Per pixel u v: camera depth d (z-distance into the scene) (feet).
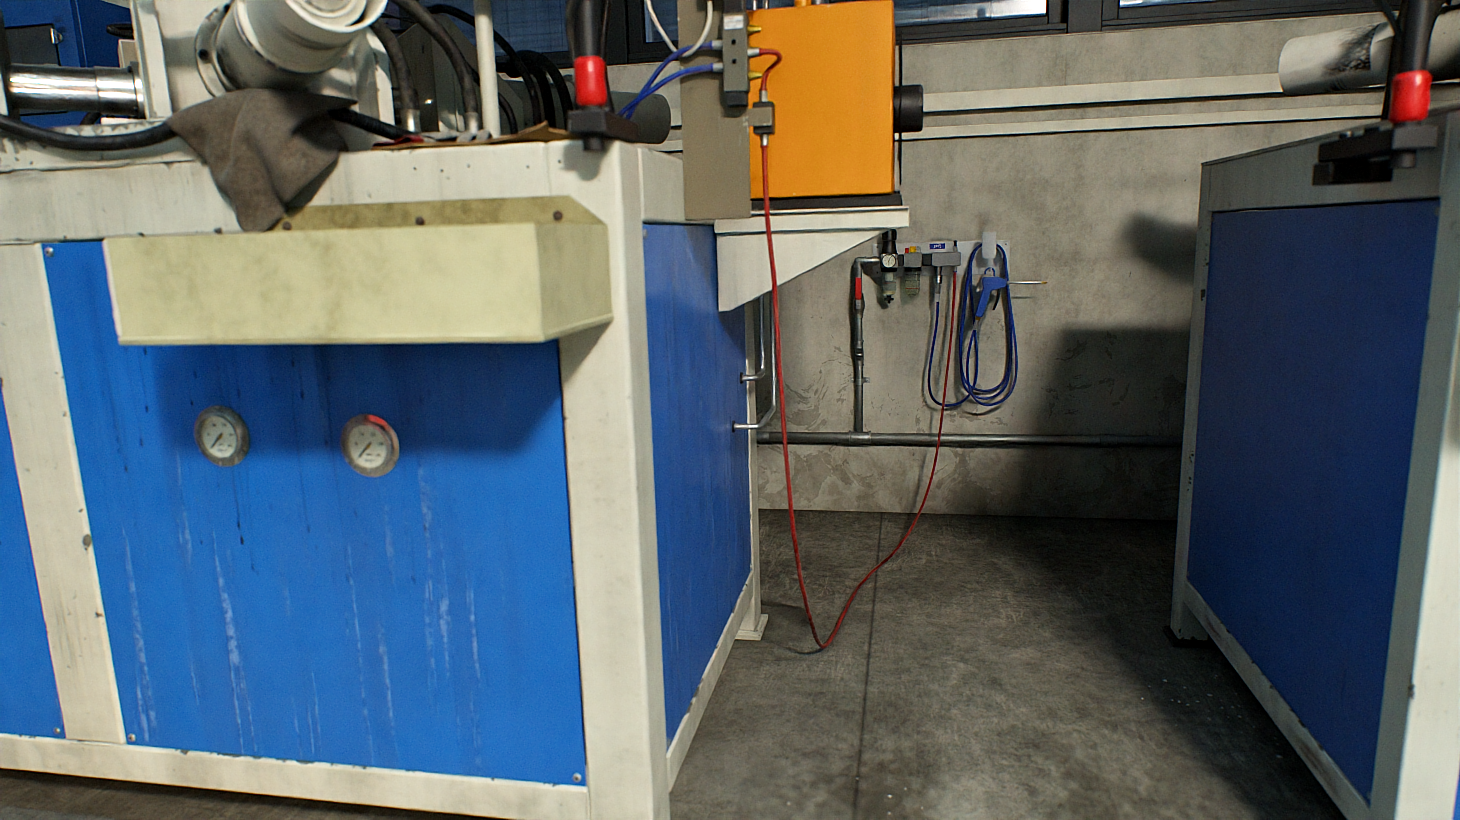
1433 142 3.139
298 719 4.247
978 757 5.069
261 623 4.183
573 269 3.140
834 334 9.303
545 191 3.510
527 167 3.508
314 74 3.621
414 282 2.912
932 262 8.734
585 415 3.662
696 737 5.360
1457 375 3.182
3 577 4.423
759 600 6.850
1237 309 5.317
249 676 4.254
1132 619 6.780
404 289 2.923
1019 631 6.636
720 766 5.059
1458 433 3.216
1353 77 5.535
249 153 3.632
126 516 4.211
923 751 5.144
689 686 4.697
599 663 3.869
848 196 4.952
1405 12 3.143
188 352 3.979
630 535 3.726
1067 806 4.617
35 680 4.511
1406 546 3.456
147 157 3.815
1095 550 8.243
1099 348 8.836
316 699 4.206
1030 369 8.999
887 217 4.948
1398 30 3.210
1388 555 3.635
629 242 3.577
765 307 9.385
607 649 3.849
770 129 4.319
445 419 3.801
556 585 3.851
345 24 3.152
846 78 4.804
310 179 3.587
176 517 4.158
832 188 4.927
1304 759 4.359
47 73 4.755
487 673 4.001
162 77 3.808
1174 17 8.191
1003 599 7.217
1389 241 3.647
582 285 3.227
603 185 3.466
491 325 2.887
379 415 3.856
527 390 3.705
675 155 9.260
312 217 3.710
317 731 4.240
